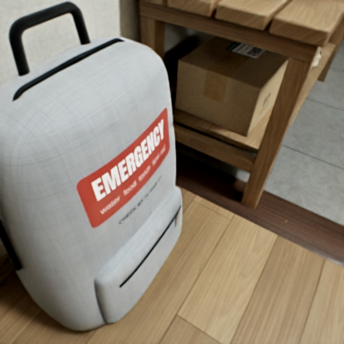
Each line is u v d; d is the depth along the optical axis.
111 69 0.320
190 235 0.653
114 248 0.410
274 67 0.637
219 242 0.644
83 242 0.351
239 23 0.439
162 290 0.568
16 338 0.501
